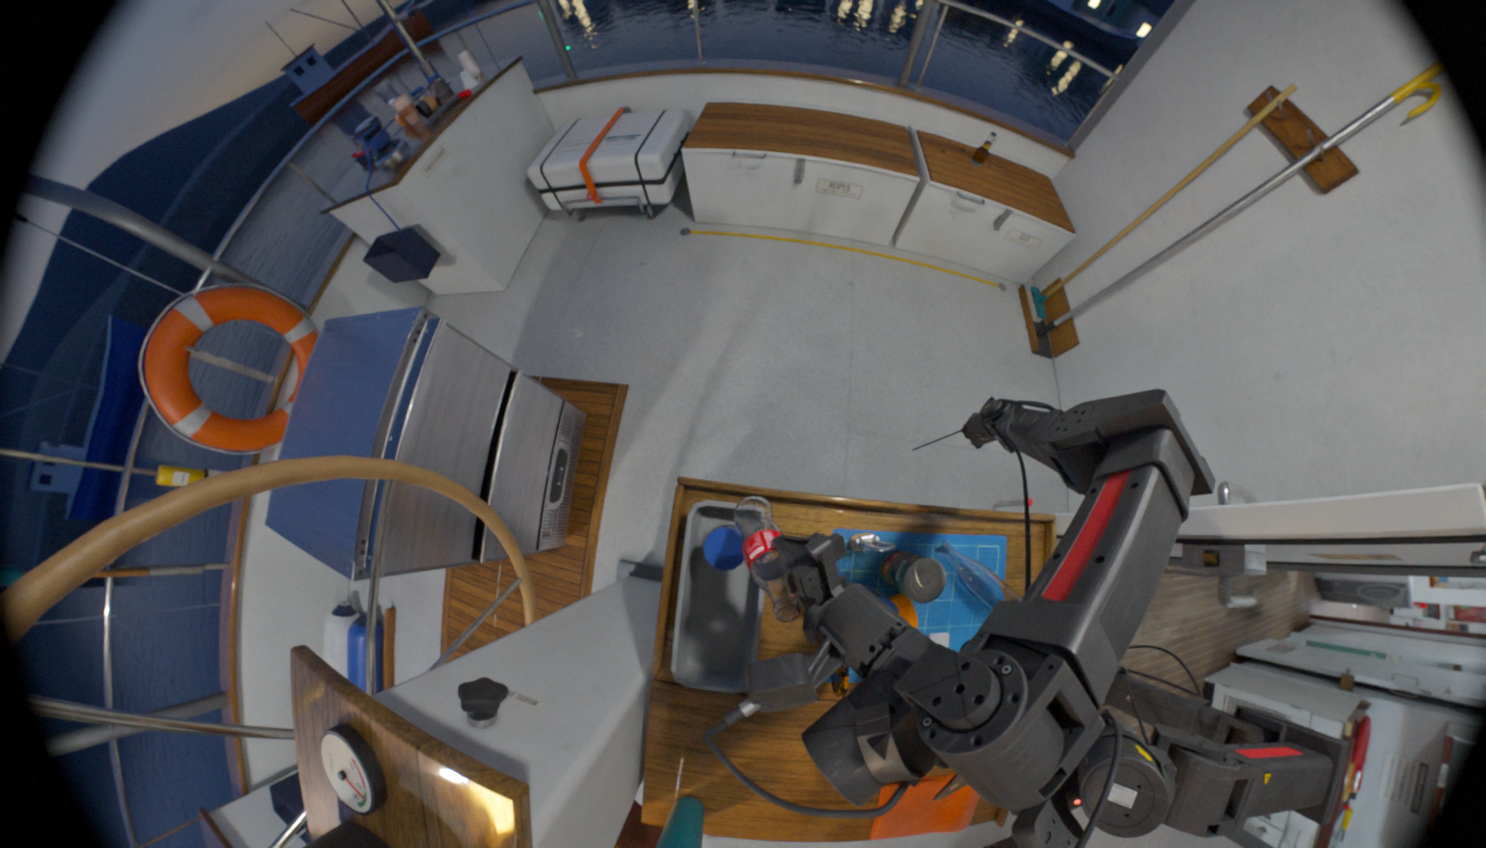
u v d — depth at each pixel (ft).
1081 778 0.387
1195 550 0.832
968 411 4.419
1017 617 0.444
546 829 0.543
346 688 0.468
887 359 4.578
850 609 0.727
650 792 1.291
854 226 4.819
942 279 4.985
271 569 2.187
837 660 0.689
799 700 0.649
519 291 4.836
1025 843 0.362
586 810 0.776
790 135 3.746
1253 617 3.333
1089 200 3.476
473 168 3.319
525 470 2.850
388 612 3.336
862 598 0.750
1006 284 5.045
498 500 2.468
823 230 5.029
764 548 1.032
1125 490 0.435
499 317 4.712
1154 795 0.258
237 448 1.723
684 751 1.372
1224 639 3.297
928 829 1.197
